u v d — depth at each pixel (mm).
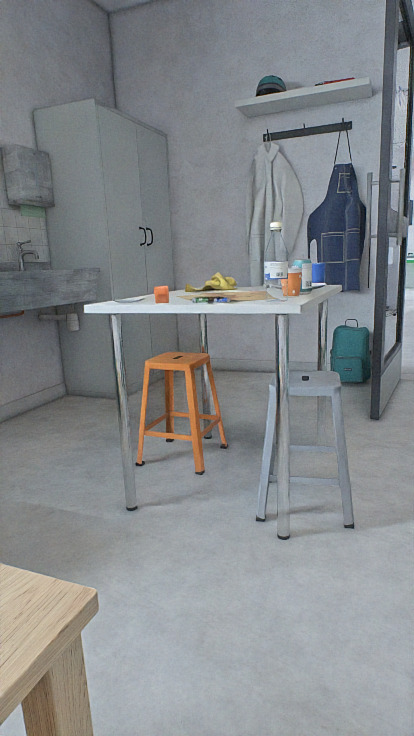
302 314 3436
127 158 2997
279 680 971
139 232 3174
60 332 3126
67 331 3102
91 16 3295
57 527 1580
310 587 1241
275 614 1152
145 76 3478
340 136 3077
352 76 2973
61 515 1656
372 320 3261
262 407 2774
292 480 1528
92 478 1936
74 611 565
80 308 3020
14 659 499
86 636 1108
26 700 583
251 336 3625
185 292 1916
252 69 3188
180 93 3409
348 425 2419
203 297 1395
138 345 3233
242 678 979
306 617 1138
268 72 3154
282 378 1339
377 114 2968
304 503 1668
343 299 3303
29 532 1557
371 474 1867
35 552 1446
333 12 2934
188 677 987
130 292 3106
